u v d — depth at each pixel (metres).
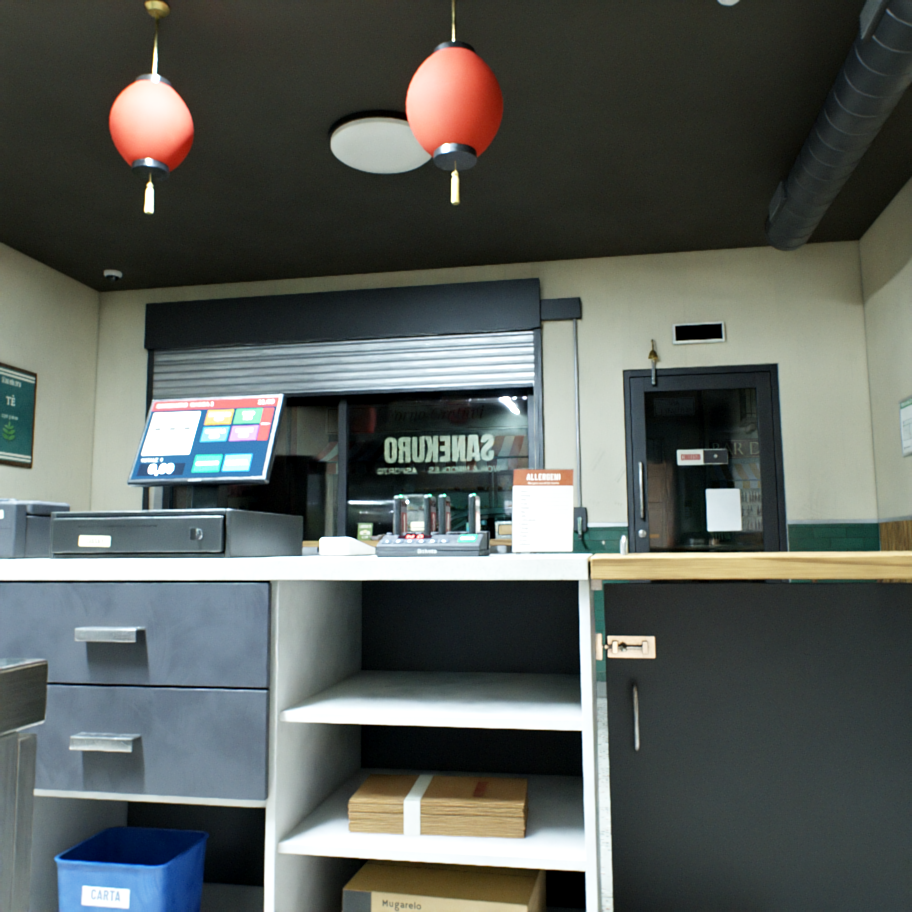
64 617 1.630
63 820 1.908
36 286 5.585
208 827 2.120
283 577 1.556
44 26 3.094
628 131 3.924
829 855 1.831
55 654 1.624
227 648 1.562
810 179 3.721
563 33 3.169
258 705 1.539
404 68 3.393
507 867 1.674
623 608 1.971
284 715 1.566
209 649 1.569
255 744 1.531
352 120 3.739
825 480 5.216
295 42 3.211
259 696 1.541
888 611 1.867
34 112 3.702
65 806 1.917
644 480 5.451
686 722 1.916
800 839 1.845
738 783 1.881
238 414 2.020
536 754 1.996
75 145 4.010
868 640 1.867
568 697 1.690
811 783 1.854
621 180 4.451
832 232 5.213
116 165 4.224
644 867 1.896
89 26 3.097
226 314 5.970
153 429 2.041
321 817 1.683
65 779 1.590
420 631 2.081
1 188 4.476
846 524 5.161
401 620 2.093
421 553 1.596
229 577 1.575
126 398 6.154
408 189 4.542
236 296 6.090
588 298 5.621
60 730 1.604
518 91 3.572
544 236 5.247
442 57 2.622
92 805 2.017
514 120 3.815
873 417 5.172
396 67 3.385
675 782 1.905
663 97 3.628
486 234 5.205
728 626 1.924
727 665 1.915
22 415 5.375
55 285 5.782
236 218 4.918
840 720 1.859
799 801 1.854
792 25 3.127
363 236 5.221
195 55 3.288
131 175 4.339
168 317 6.050
